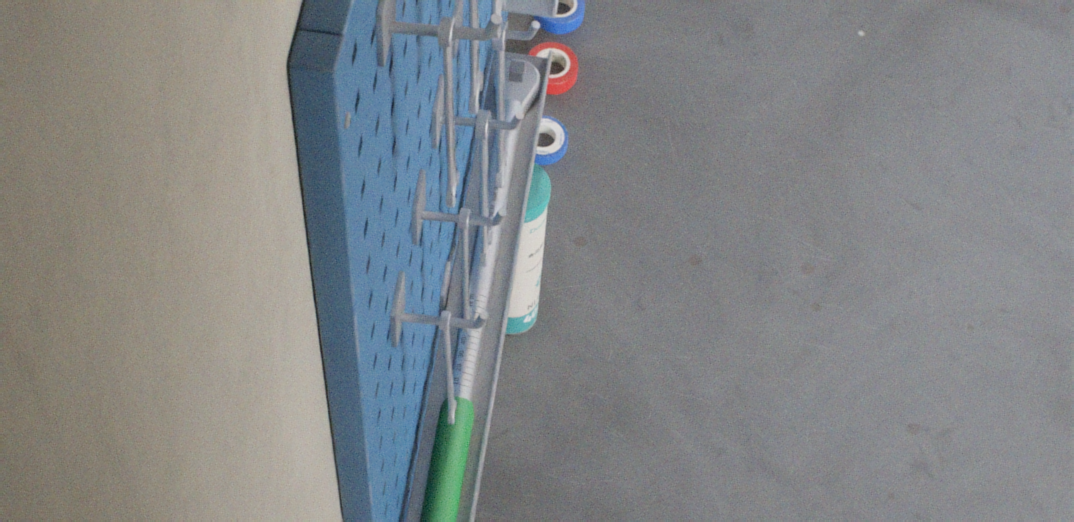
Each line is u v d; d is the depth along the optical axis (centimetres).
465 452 143.4
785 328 185.1
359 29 83.4
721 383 181.8
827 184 193.8
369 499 117.4
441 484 141.2
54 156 47.0
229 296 73.1
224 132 67.6
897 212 192.5
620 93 198.2
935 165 195.6
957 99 200.0
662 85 199.0
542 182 164.5
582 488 175.7
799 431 179.6
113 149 52.7
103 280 53.6
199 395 69.9
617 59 200.4
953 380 183.1
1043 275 189.5
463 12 133.5
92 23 48.6
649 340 183.8
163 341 62.6
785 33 203.2
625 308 185.4
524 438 178.0
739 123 197.0
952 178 194.9
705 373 182.3
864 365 183.5
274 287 83.2
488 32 90.1
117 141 53.0
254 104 72.5
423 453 145.3
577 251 188.4
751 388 181.7
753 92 199.1
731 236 190.1
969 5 206.5
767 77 200.2
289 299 87.9
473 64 104.8
